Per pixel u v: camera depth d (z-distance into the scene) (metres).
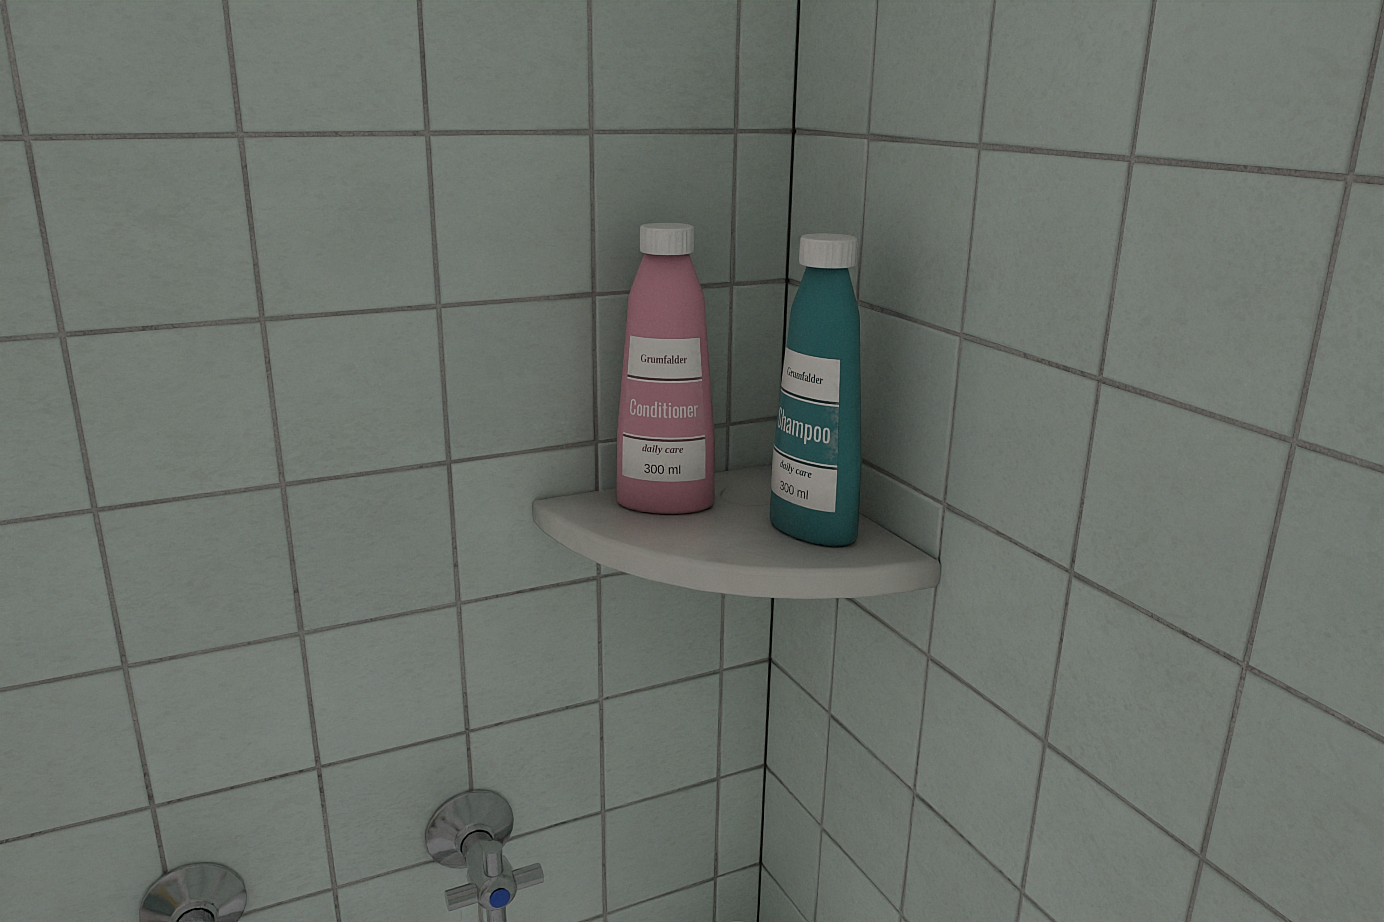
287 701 0.742
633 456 0.739
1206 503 0.496
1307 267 0.435
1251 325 0.462
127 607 0.674
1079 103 0.532
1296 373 0.446
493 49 0.667
